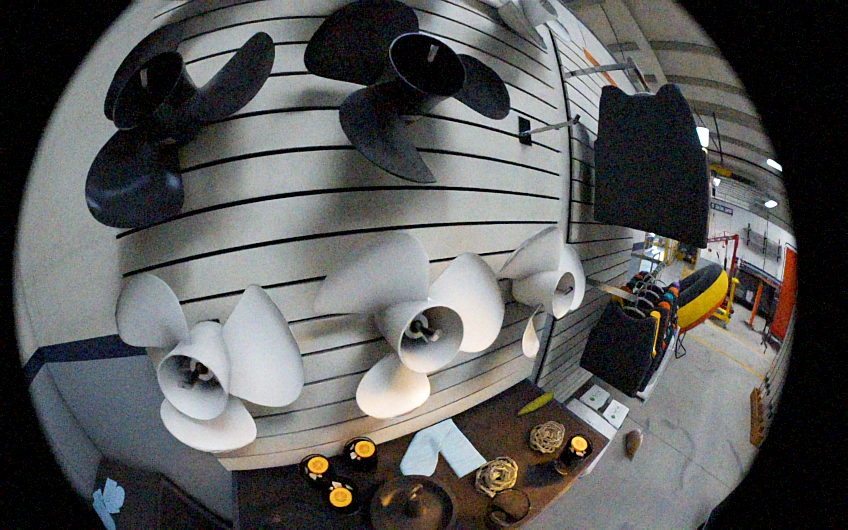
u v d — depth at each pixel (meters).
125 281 0.240
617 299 0.623
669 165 0.328
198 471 0.407
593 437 0.521
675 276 3.704
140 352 0.292
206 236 0.307
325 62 0.253
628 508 0.442
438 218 0.474
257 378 0.311
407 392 0.456
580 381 1.272
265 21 0.202
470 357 0.643
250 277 0.360
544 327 0.817
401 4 0.197
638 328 0.528
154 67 0.091
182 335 0.246
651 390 1.013
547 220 0.621
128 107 0.097
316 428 0.510
